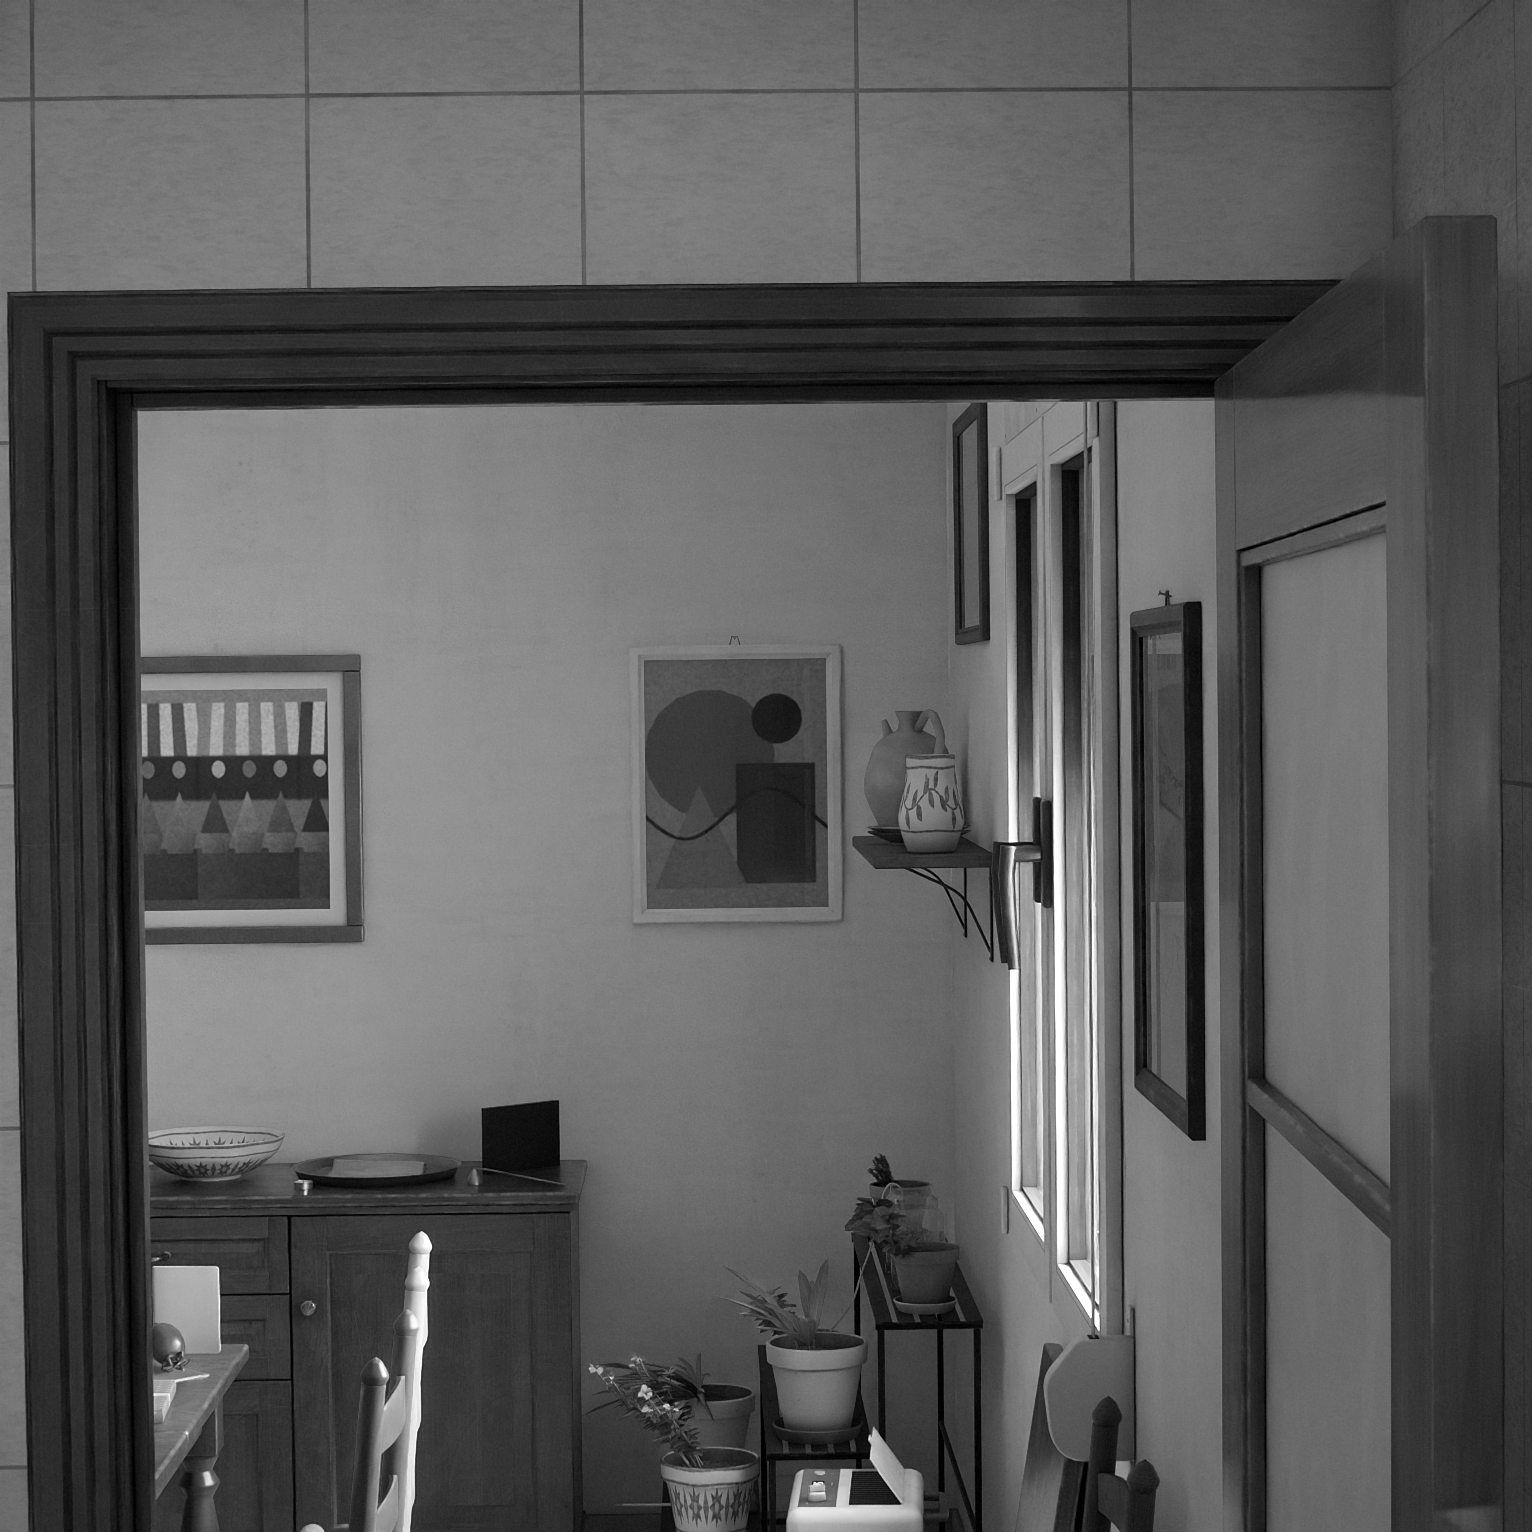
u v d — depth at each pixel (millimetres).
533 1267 6508
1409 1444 1652
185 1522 5314
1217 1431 3387
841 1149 6974
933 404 6947
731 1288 6974
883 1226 5844
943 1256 5904
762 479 6942
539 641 6939
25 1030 2412
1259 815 2304
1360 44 2423
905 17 2415
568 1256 6508
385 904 6943
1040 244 2421
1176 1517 3692
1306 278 2426
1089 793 4025
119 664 2461
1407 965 1648
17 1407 2422
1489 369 1582
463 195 2411
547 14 2410
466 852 6944
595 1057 6959
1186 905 3448
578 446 6932
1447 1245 1591
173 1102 6942
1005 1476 5848
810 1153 6972
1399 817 1667
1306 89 2423
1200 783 3443
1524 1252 2067
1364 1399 1889
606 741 6946
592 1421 6974
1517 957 2079
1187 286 2421
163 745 6914
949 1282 5936
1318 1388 2066
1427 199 2308
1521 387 2051
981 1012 6260
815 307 2413
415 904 6944
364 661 6932
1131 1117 4056
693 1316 6974
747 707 6944
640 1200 6967
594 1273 6968
